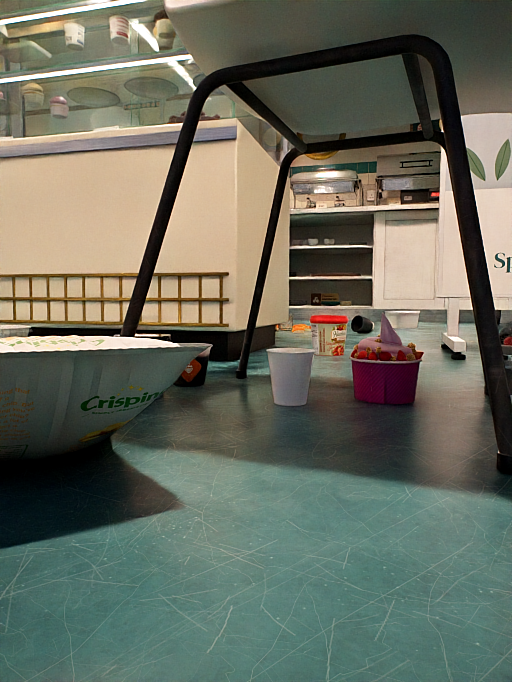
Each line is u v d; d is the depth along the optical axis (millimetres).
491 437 601
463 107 800
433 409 756
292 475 466
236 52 620
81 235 1385
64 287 1407
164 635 242
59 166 1388
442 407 771
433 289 3980
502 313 3918
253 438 591
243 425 653
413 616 258
